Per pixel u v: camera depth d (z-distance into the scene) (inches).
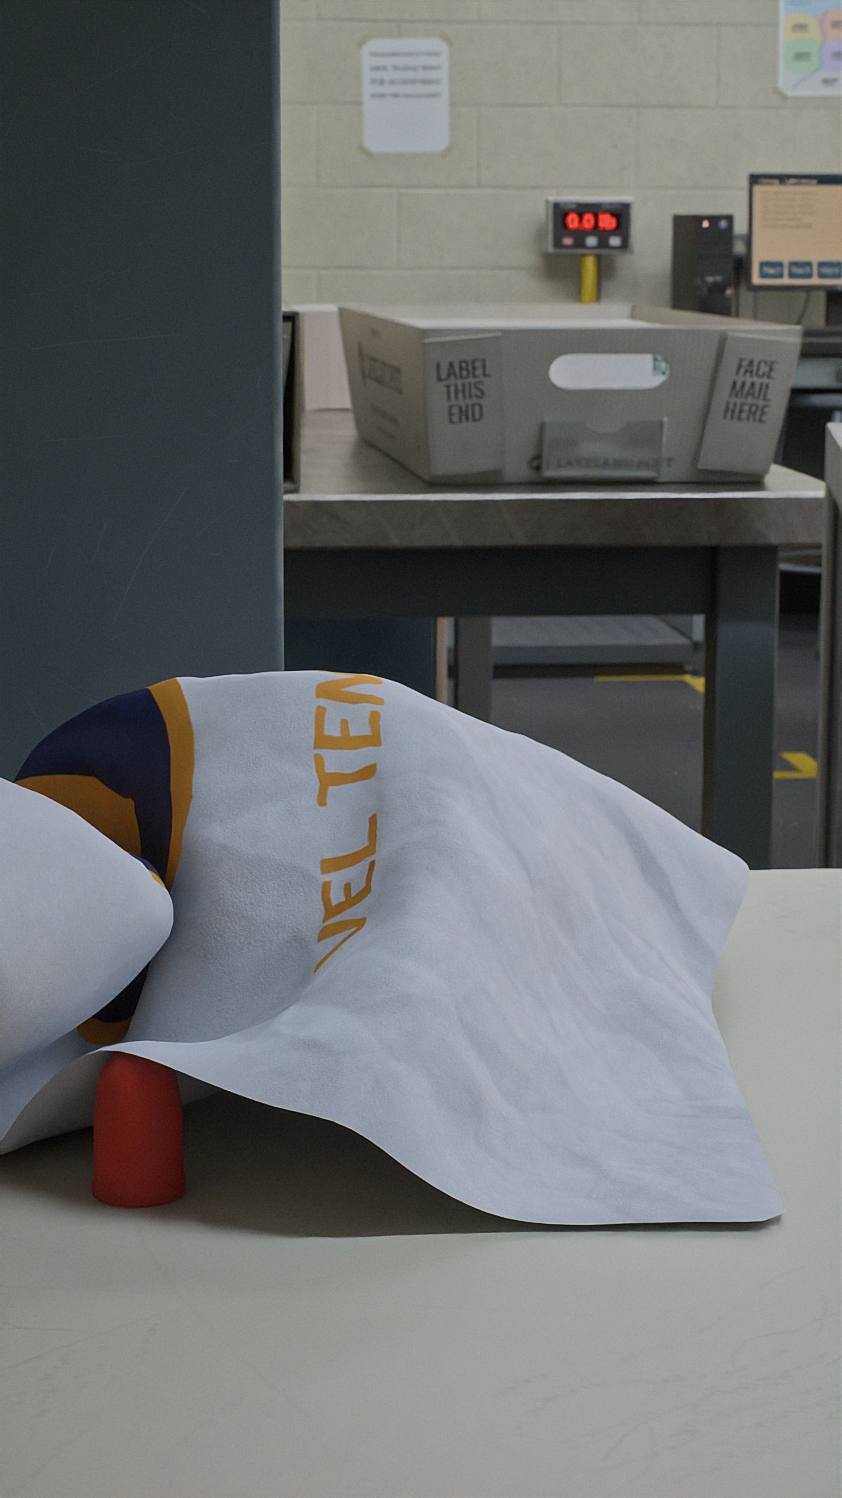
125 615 32.27
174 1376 19.69
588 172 292.54
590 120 291.66
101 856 23.83
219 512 32.19
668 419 87.95
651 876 28.91
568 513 85.44
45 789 27.77
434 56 288.88
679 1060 26.45
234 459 32.10
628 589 88.44
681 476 89.07
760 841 89.70
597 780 29.01
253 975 25.51
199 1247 22.18
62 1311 20.86
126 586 32.22
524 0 288.91
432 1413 19.09
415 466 91.30
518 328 85.74
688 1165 23.88
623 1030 26.32
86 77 31.22
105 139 31.36
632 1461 18.36
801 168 294.77
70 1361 19.95
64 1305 20.98
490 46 289.33
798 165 294.68
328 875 25.81
